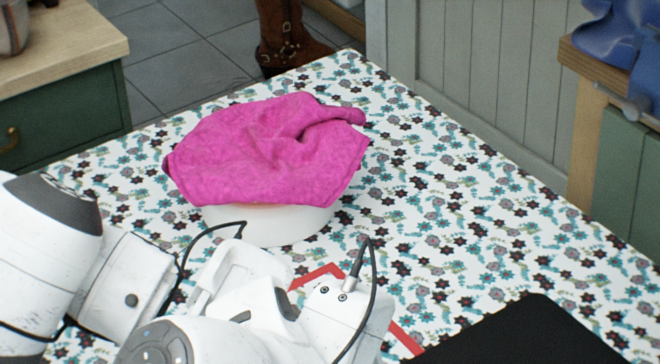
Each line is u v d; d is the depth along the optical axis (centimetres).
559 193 269.9
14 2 184.3
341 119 165.5
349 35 360.9
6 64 189.2
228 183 155.8
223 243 104.5
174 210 170.9
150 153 182.5
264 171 158.1
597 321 149.9
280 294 90.2
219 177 156.7
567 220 166.2
